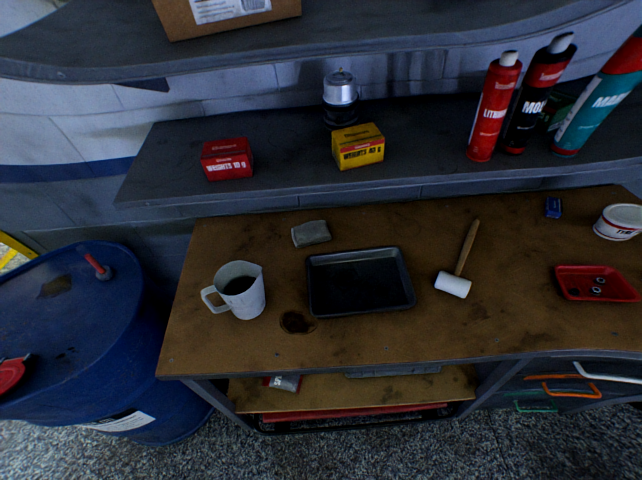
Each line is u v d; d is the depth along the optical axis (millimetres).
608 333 864
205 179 766
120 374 1047
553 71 591
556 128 778
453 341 887
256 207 1246
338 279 1036
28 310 1081
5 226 1288
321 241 1134
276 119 904
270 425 1596
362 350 893
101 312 1052
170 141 881
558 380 1133
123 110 936
